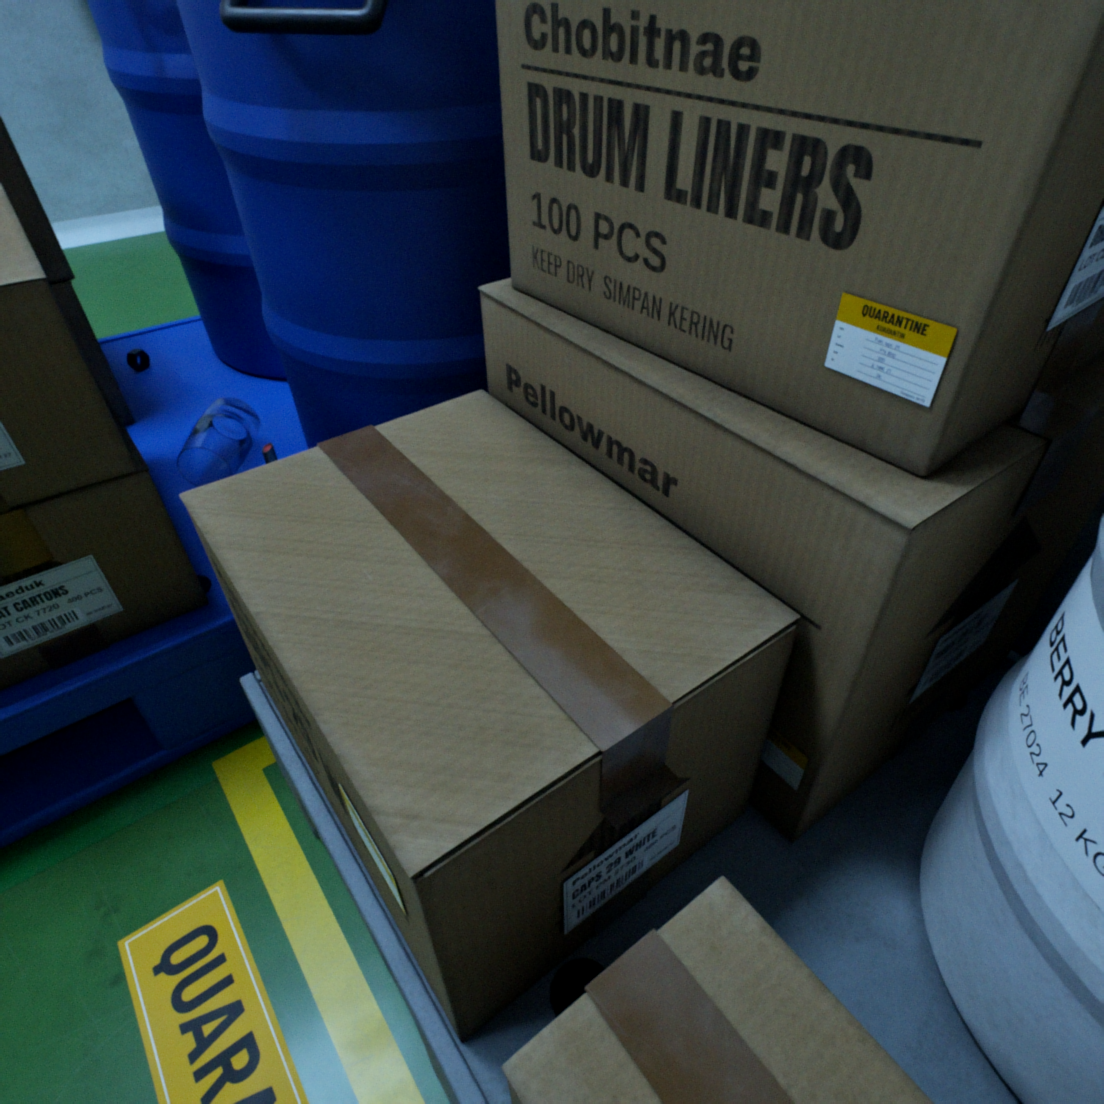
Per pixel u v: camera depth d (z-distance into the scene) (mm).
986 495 396
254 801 757
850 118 335
